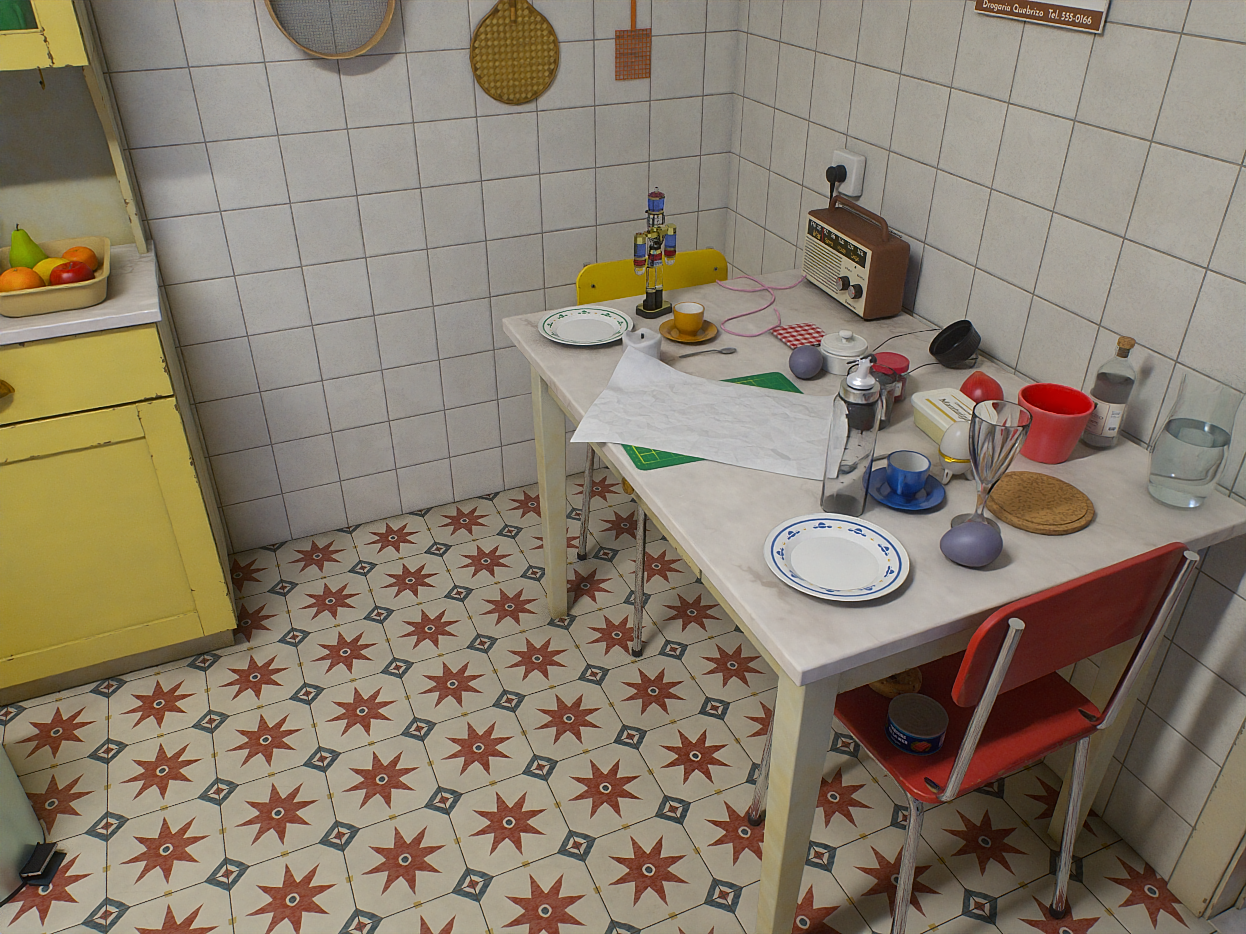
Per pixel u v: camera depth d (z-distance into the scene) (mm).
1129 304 1553
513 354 2618
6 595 1943
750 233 2583
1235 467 1445
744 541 1335
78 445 1850
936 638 1204
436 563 2529
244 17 1985
